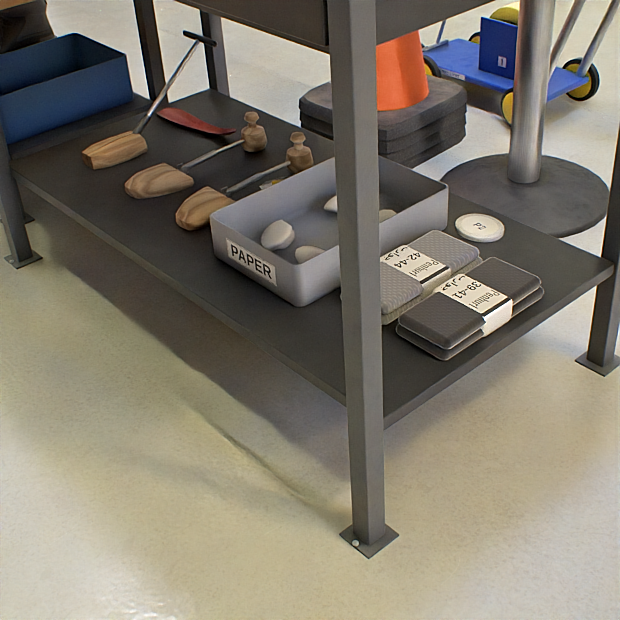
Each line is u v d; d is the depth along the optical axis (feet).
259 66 8.263
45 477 4.250
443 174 6.415
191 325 5.145
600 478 4.052
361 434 3.467
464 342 3.798
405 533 3.866
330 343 3.916
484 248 4.450
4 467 4.318
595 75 7.060
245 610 3.601
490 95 7.460
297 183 4.709
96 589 3.723
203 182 5.167
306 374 3.805
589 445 4.219
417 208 4.383
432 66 7.287
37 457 4.360
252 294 4.245
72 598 3.694
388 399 3.607
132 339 5.071
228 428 4.448
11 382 4.827
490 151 6.658
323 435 4.371
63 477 4.244
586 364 4.661
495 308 3.856
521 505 3.953
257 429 4.431
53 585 3.751
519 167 5.888
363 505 3.688
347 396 3.428
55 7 10.012
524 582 3.633
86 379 4.812
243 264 4.323
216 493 4.109
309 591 3.656
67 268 5.700
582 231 5.702
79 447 4.399
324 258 4.084
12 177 6.019
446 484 4.075
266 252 4.122
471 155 6.624
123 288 5.485
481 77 7.135
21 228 5.670
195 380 4.755
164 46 8.824
